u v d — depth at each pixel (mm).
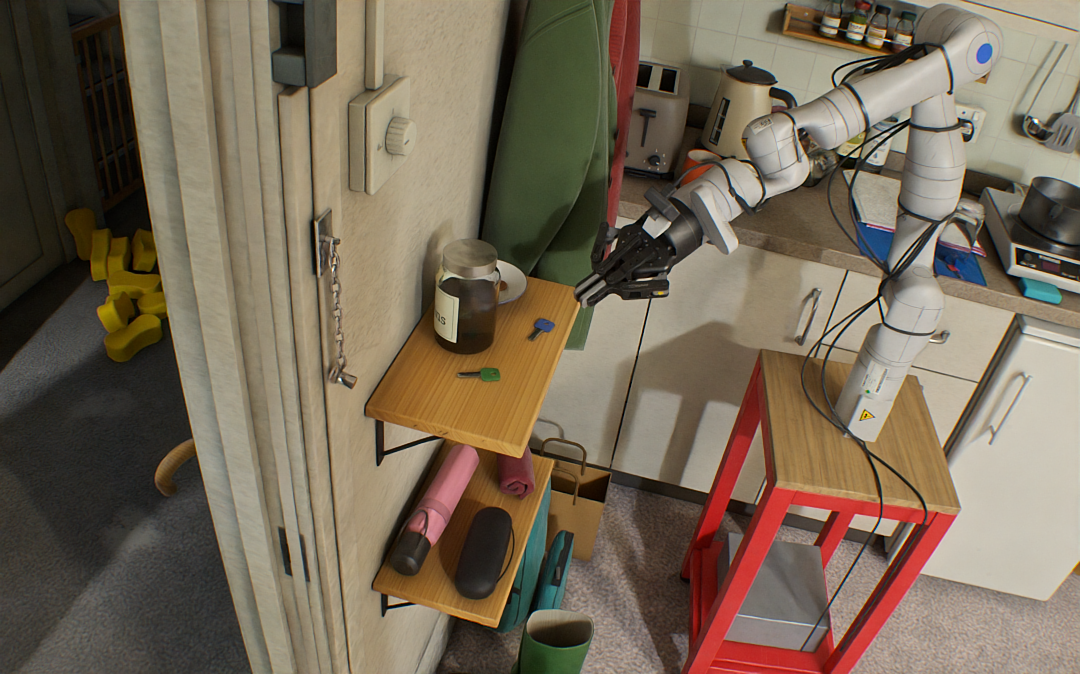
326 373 728
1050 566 1879
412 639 1485
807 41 1859
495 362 984
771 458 1358
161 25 521
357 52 661
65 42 2567
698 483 2072
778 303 1716
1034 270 1551
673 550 2075
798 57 1887
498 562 1114
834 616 1934
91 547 1888
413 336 1010
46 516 1943
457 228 1116
